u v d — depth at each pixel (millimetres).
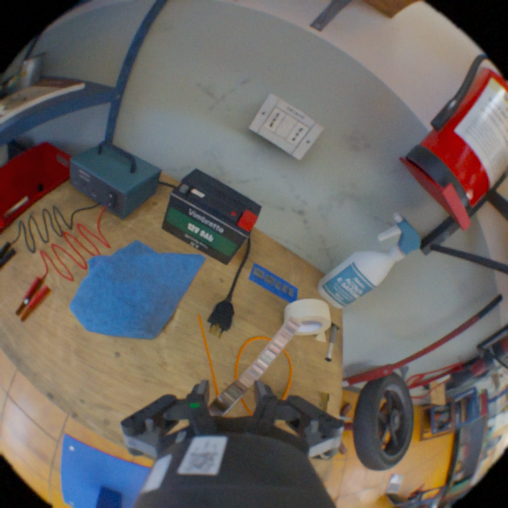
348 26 156
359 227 446
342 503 620
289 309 354
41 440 274
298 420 128
